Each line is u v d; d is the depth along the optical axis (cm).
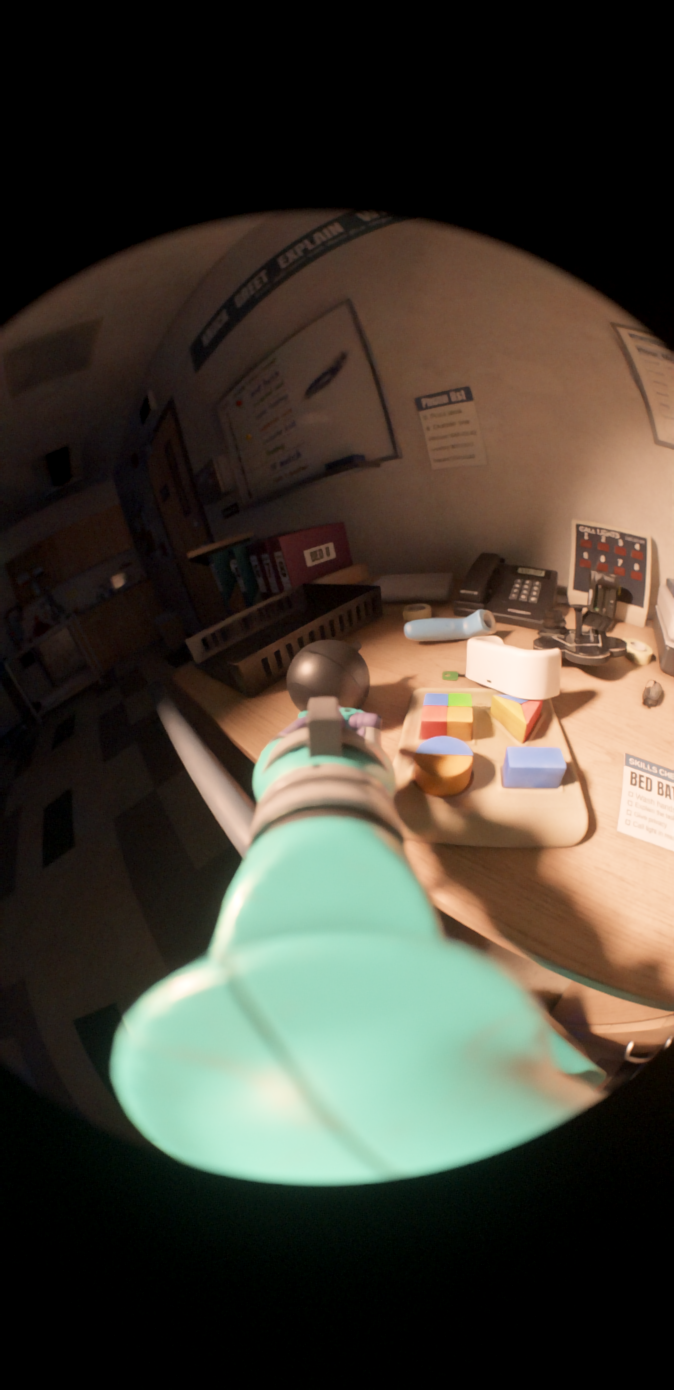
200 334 61.4
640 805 15.2
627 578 35.5
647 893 9.5
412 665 42.8
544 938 11.7
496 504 54.6
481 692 31.5
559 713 27.6
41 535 254.7
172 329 63.2
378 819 9.7
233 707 44.3
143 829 117.2
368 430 62.7
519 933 12.8
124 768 159.3
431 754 23.4
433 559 77.5
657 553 29.8
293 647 47.3
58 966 53.4
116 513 300.8
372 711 36.3
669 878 9.0
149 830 116.4
